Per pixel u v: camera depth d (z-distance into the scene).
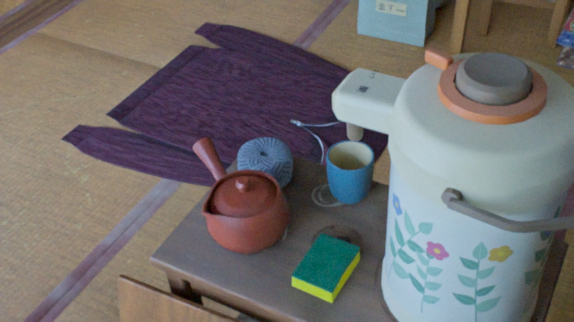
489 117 0.595
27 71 2.077
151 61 2.091
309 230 0.918
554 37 2.010
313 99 1.891
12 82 2.036
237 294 0.846
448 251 0.667
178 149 1.760
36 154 1.782
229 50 2.090
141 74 2.039
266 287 0.849
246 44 2.119
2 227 1.590
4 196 1.669
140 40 2.186
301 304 0.827
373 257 0.877
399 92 0.681
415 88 0.653
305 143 1.750
